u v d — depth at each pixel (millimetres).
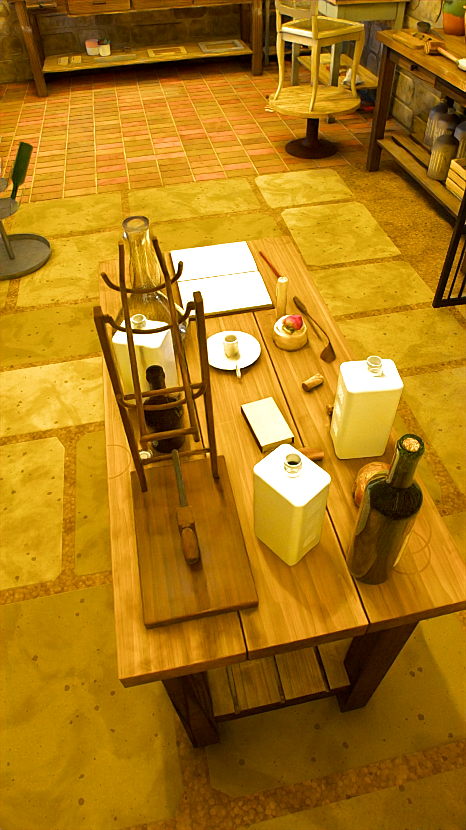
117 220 3266
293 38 3343
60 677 1458
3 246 3084
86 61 5129
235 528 844
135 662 728
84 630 1548
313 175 3640
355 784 1270
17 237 3129
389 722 1360
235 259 1400
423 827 1203
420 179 3066
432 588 789
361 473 884
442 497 1833
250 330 1220
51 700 1417
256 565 823
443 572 806
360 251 2942
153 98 4920
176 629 758
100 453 2005
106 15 5229
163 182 3625
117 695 1424
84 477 1930
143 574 794
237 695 1219
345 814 1227
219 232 3126
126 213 3330
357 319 2524
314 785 1271
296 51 4830
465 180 2981
